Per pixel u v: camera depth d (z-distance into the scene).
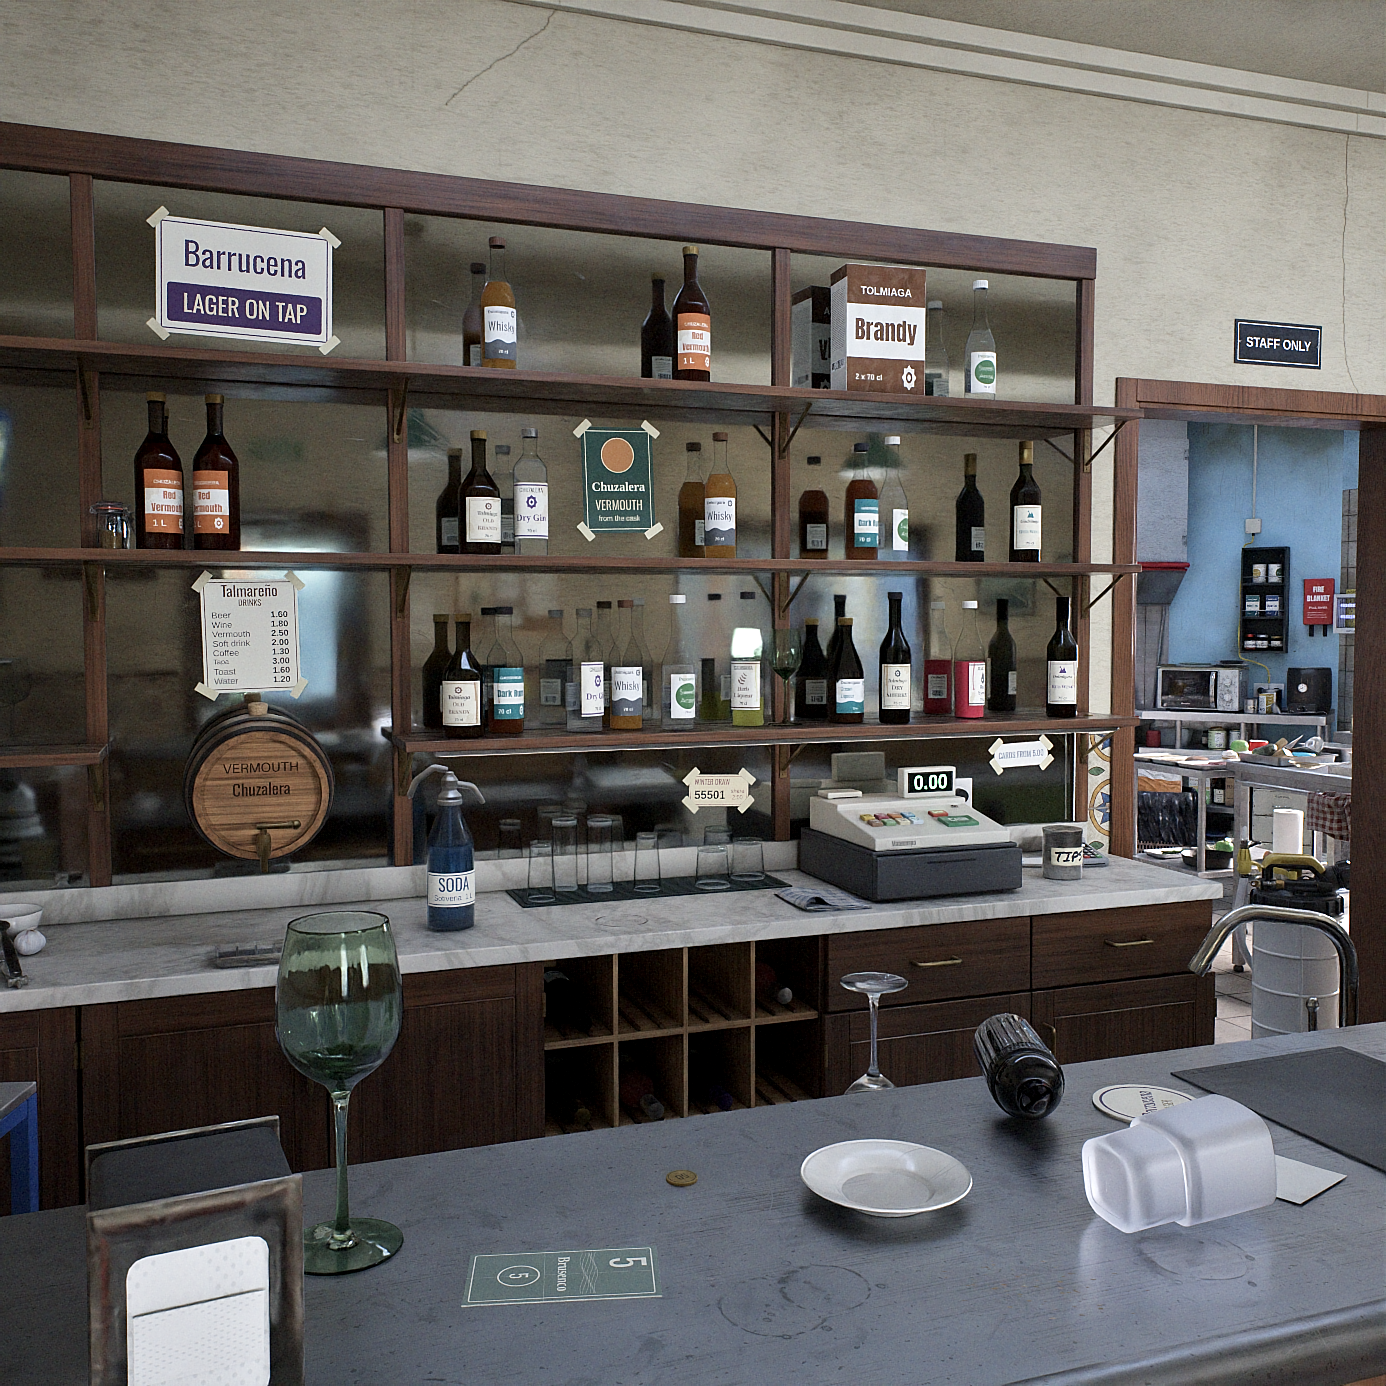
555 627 2.970
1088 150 3.408
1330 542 7.720
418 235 2.828
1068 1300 0.821
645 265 3.004
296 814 2.460
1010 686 3.390
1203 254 3.547
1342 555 7.683
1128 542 3.493
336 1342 0.776
